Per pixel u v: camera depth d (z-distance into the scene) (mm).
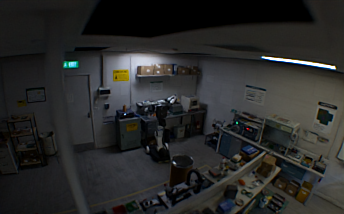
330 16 265
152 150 4036
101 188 2829
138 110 4582
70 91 3537
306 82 2527
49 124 3432
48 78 522
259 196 1776
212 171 1703
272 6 327
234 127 3625
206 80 5075
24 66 2835
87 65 3594
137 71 4240
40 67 3038
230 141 3807
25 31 689
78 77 3557
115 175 3252
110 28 839
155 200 1784
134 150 4293
